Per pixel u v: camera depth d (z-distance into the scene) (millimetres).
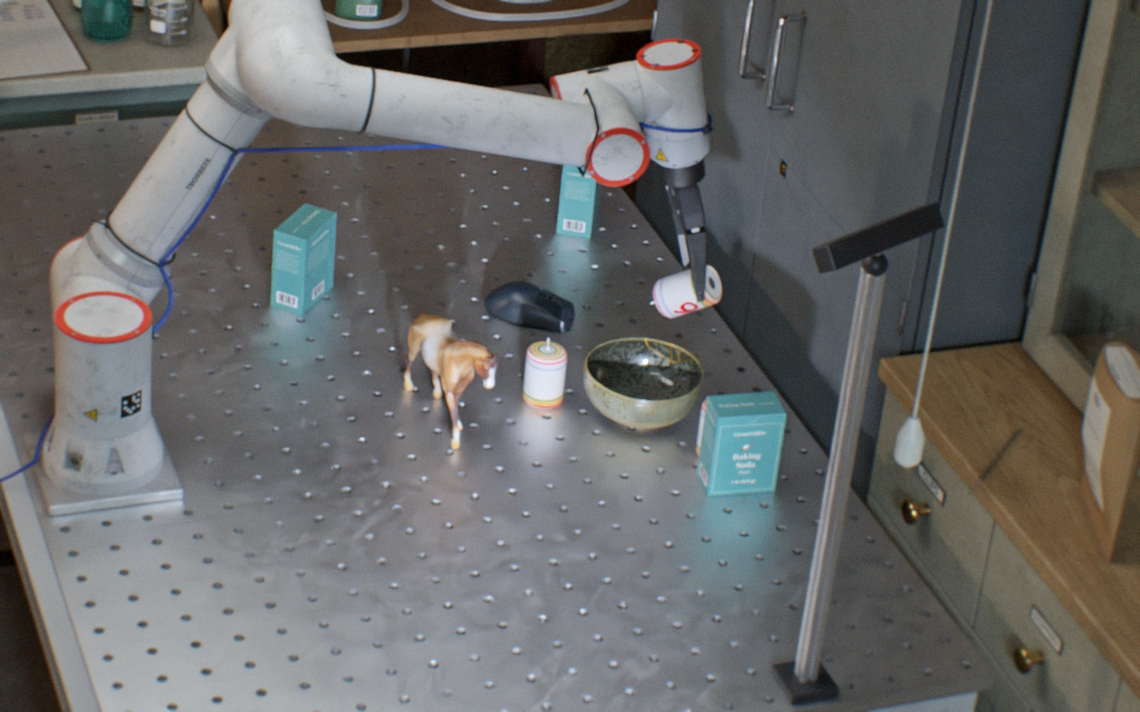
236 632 3068
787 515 3358
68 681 2974
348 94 3094
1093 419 3135
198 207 3287
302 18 3154
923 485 3442
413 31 4359
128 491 3267
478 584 3183
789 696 3036
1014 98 3400
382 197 3995
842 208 3673
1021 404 3435
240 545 3214
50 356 3544
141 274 3299
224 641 3053
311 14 3180
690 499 3372
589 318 3737
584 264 3868
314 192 3992
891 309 3558
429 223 3938
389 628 3097
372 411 3490
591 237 3939
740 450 3356
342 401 3519
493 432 3469
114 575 3143
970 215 3472
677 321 3749
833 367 3747
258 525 3252
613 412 3462
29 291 3683
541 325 3697
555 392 3516
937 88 3378
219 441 3402
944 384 3463
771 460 3375
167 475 3304
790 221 3841
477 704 2991
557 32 4427
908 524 3430
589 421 3510
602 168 3191
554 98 3318
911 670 3105
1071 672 3123
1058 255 3439
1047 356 3489
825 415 3787
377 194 4002
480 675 3035
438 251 3868
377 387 3541
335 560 3203
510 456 3424
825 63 3683
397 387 3545
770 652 3114
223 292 3721
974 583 3333
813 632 3017
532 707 2994
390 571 3192
